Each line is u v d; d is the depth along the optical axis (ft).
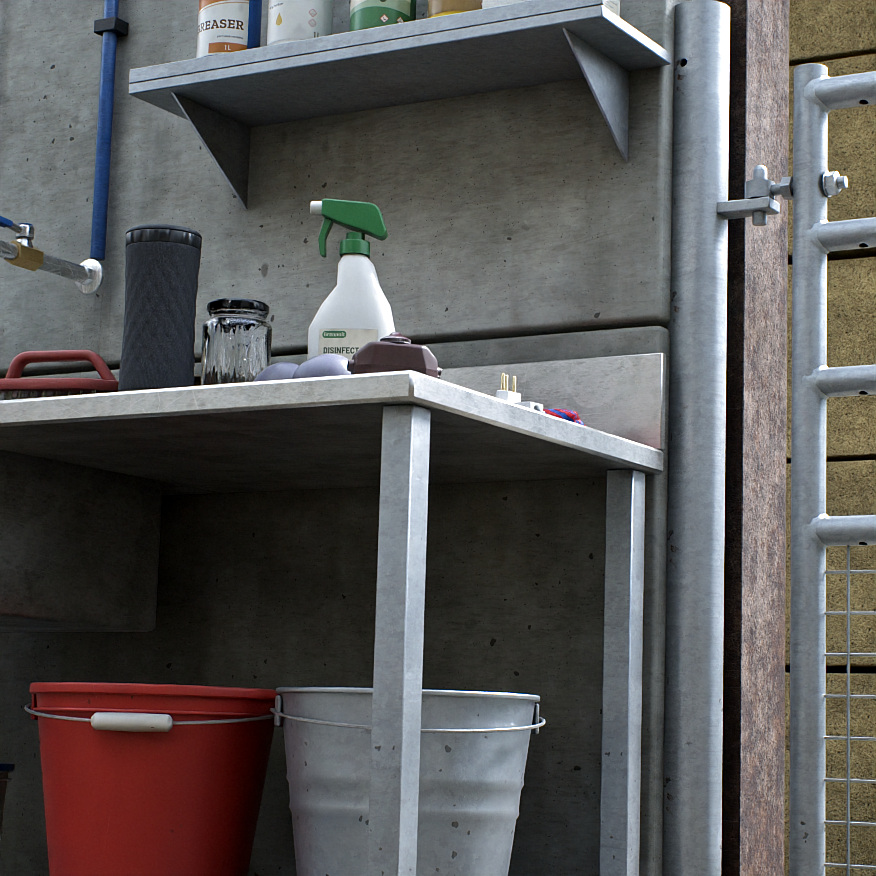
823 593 8.221
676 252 8.643
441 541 8.933
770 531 8.888
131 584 8.960
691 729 8.313
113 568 8.862
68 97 10.370
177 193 9.930
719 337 8.575
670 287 8.649
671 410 8.559
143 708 7.673
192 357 7.883
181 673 9.532
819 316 8.365
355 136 9.450
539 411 7.544
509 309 8.913
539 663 8.613
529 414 7.451
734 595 8.597
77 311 10.143
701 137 8.665
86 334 10.093
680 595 8.407
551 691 8.567
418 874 7.248
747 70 8.915
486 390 8.853
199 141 9.907
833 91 8.445
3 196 10.498
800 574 8.221
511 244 8.954
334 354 7.597
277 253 9.580
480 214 9.054
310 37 9.098
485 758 7.351
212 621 9.485
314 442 7.811
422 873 7.251
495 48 8.538
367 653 9.042
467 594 8.832
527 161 8.972
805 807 8.080
